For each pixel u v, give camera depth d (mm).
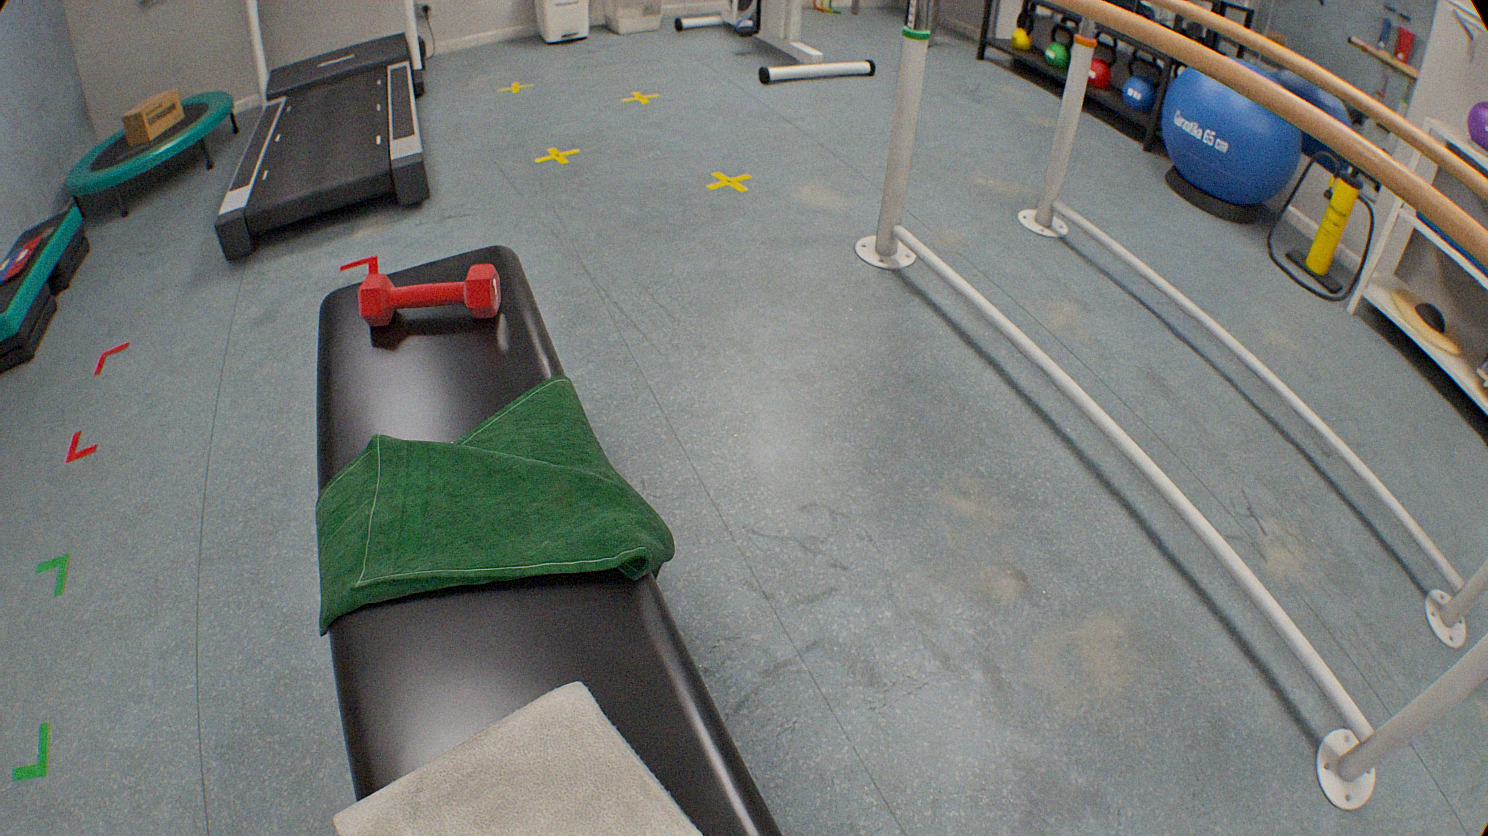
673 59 3263
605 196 2183
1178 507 1225
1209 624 1143
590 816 498
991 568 1247
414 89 2930
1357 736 854
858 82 3082
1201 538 1182
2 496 1219
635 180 2264
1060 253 2048
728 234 2022
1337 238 1996
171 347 1654
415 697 578
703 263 1910
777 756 1003
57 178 2283
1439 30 1430
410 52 3004
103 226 2289
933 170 2406
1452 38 1390
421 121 2739
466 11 3444
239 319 1740
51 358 1630
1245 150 2096
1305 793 875
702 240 1995
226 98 2680
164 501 1269
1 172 1751
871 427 1492
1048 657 1116
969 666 1109
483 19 3521
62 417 1440
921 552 1272
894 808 942
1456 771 817
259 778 892
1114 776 954
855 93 2961
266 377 1564
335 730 975
